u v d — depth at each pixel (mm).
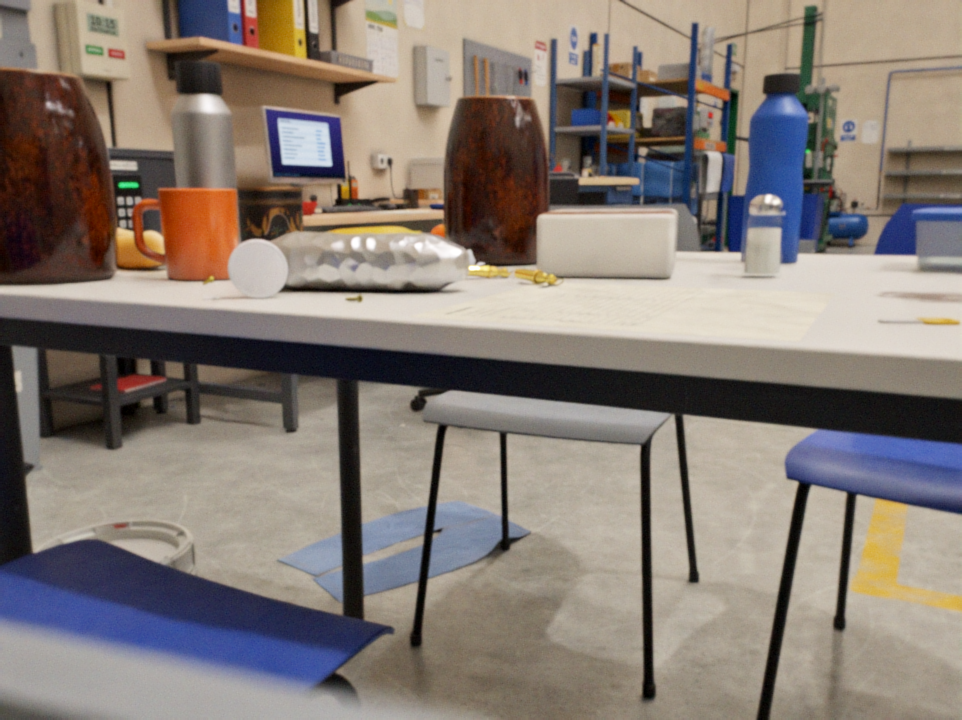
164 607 865
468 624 1758
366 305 765
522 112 1123
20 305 858
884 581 1956
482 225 1128
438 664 1615
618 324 649
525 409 1611
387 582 1938
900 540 2180
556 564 2031
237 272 803
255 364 814
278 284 814
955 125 11814
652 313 705
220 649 784
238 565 2044
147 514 2371
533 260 1160
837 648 1675
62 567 948
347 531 1648
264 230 1288
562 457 2830
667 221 948
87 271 941
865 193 12434
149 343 865
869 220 12469
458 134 1132
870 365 543
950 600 1870
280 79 4051
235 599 879
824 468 1275
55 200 906
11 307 864
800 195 1130
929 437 582
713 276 995
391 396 3677
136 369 3473
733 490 2527
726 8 11244
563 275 987
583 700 1503
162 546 1597
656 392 654
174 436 3109
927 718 1461
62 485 2612
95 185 939
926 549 2128
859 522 2294
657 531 2225
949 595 1892
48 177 900
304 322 720
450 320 676
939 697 1520
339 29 4400
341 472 1631
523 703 1495
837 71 12337
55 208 907
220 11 3387
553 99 6690
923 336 591
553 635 1715
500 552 2097
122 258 1078
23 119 887
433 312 718
